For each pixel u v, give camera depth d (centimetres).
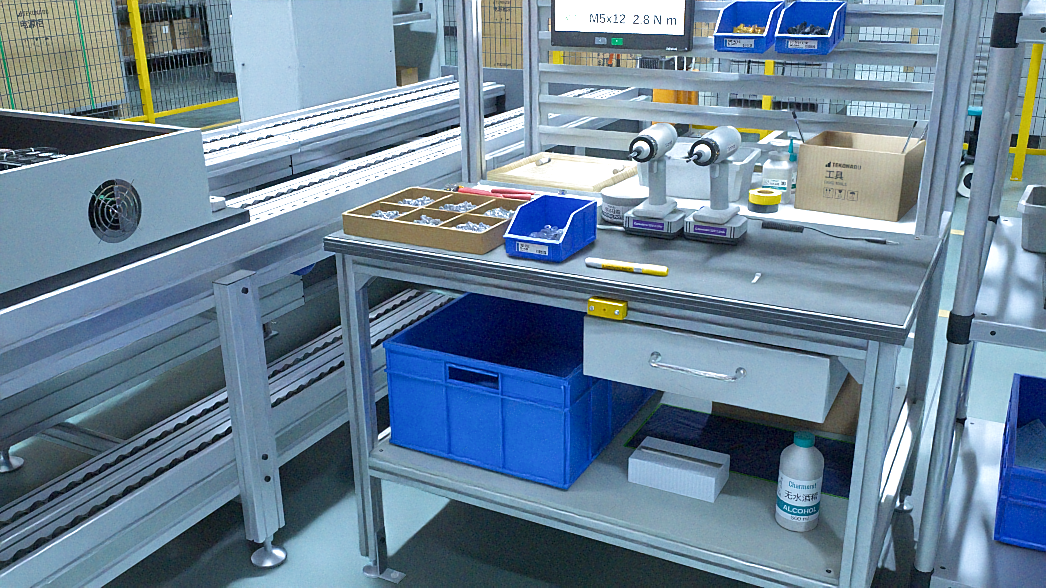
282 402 217.2
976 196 134.0
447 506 230.1
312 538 218.4
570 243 165.0
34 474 246.3
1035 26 124.5
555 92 384.6
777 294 147.3
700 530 167.3
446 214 181.8
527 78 236.0
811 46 189.5
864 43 198.3
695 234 173.1
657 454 182.1
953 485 180.0
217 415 211.1
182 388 292.9
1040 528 158.8
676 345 154.4
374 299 363.7
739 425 202.8
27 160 186.4
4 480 243.7
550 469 179.8
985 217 134.7
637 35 216.3
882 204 183.8
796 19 202.9
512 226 166.9
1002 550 160.9
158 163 173.1
